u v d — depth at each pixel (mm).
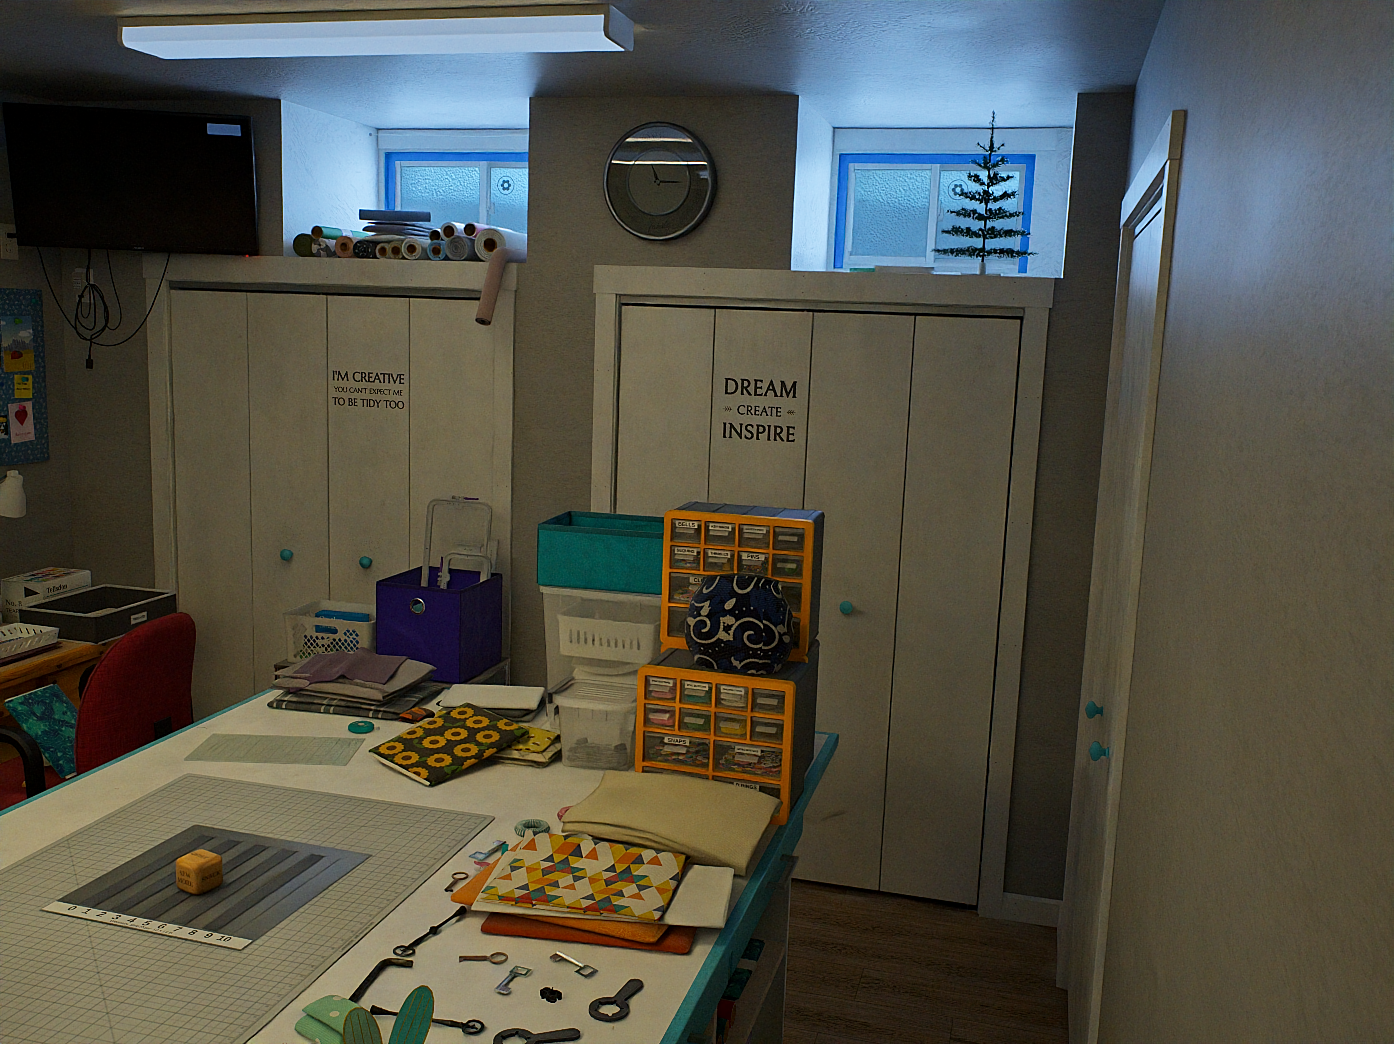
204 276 4235
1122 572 2597
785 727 2172
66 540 4519
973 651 3773
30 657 3528
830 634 3880
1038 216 4127
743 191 3745
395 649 3817
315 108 4251
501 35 2756
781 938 2756
